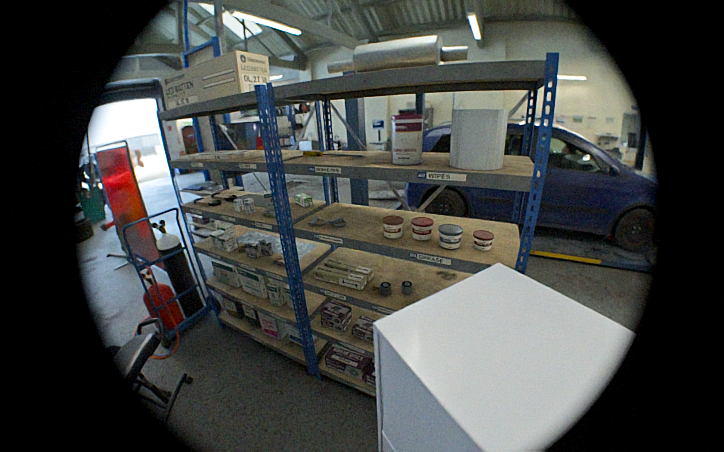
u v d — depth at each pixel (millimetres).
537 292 619
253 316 2056
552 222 3109
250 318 2102
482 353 468
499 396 383
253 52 8766
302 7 6455
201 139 3223
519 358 447
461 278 1412
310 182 7563
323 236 1247
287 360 1937
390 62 934
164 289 2058
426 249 1053
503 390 392
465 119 825
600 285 2501
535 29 5453
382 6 6080
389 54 917
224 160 1433
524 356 450
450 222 1302
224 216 1576
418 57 887
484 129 806
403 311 592
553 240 3215
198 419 1443
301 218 1490
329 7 4988
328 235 1232
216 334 2185
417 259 1055
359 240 1161
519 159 1044
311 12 6593
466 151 856
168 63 9113
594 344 446
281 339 1959
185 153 10641
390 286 1300
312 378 1787
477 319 553
